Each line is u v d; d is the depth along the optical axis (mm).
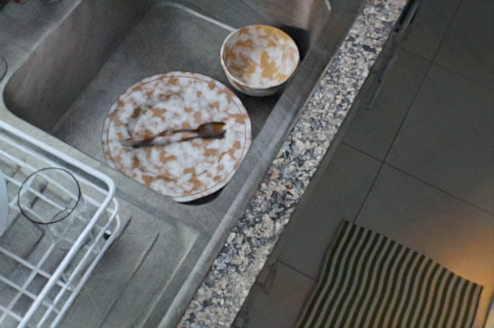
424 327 1632
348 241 1736
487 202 1816
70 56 999
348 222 1763
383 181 1839
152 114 1059
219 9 1134
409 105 1969
